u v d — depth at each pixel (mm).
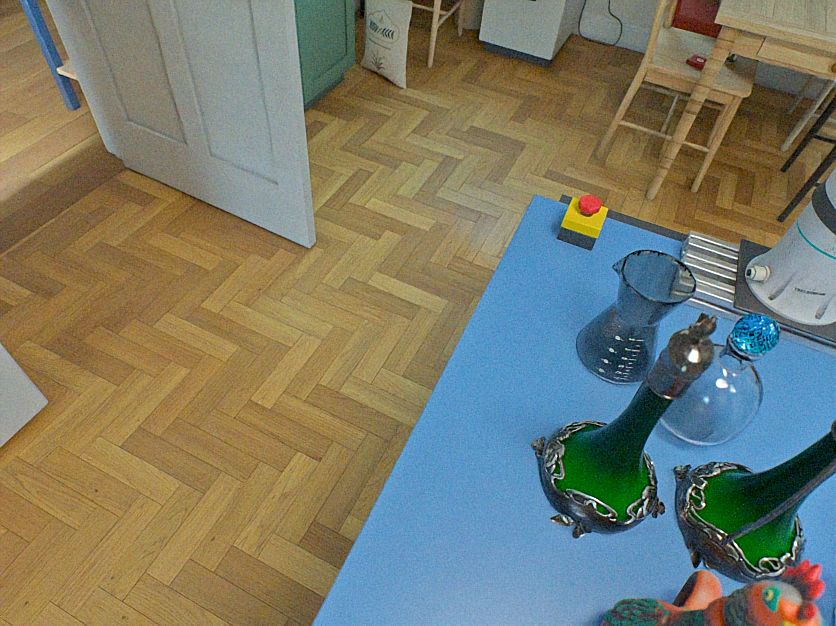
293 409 1611
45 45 2247
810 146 2731
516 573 671
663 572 684
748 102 2966
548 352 886
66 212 2057
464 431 787
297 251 2017
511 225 2194
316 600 1299
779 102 2991
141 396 1601
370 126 2560
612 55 3200
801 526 702
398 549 679
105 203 2103
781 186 2497
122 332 1737
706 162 2309
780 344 932
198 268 1929
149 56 1762
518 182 2374
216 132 1855
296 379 1675
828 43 1702
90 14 1761
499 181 2369
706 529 686
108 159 2268
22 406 1447
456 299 1926
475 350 878
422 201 2247
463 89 2835
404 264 2015
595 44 3275
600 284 991
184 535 1369
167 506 1410
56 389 1596
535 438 788
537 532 704
